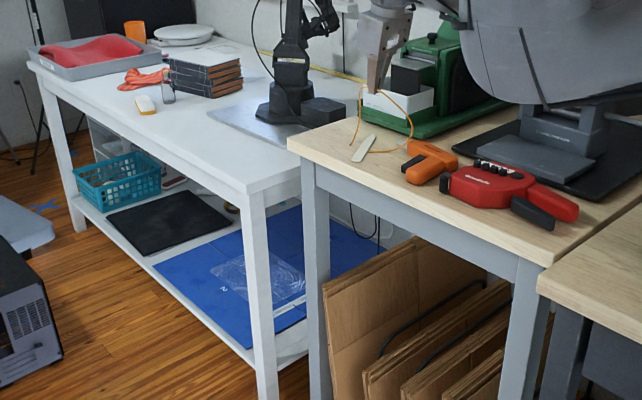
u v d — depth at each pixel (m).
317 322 1.467
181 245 2.255
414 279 1.564
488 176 1.008
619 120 1.057
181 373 1.902
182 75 1.935
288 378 1.875
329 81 2.046
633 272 0.823
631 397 0.813
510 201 0.980
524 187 0.974
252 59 2.321
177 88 1.979
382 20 1.025
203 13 2.749
